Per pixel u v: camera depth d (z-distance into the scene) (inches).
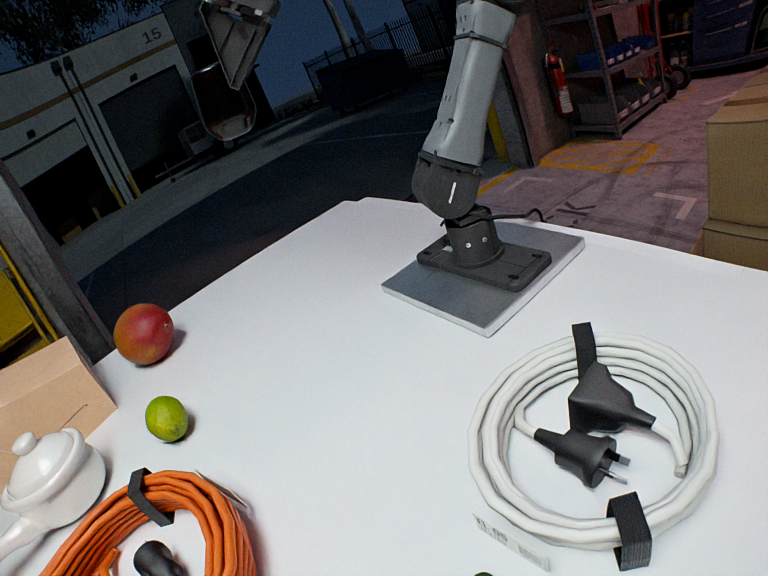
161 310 27.33
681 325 13.81
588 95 121.64
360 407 17.24
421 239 28.17
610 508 9.17
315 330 23.52
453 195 19.09
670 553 8.08
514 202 95.68
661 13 142.96
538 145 112.16
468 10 15.89
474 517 10.38
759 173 27.59
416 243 27.94
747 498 8.30
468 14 16.00
